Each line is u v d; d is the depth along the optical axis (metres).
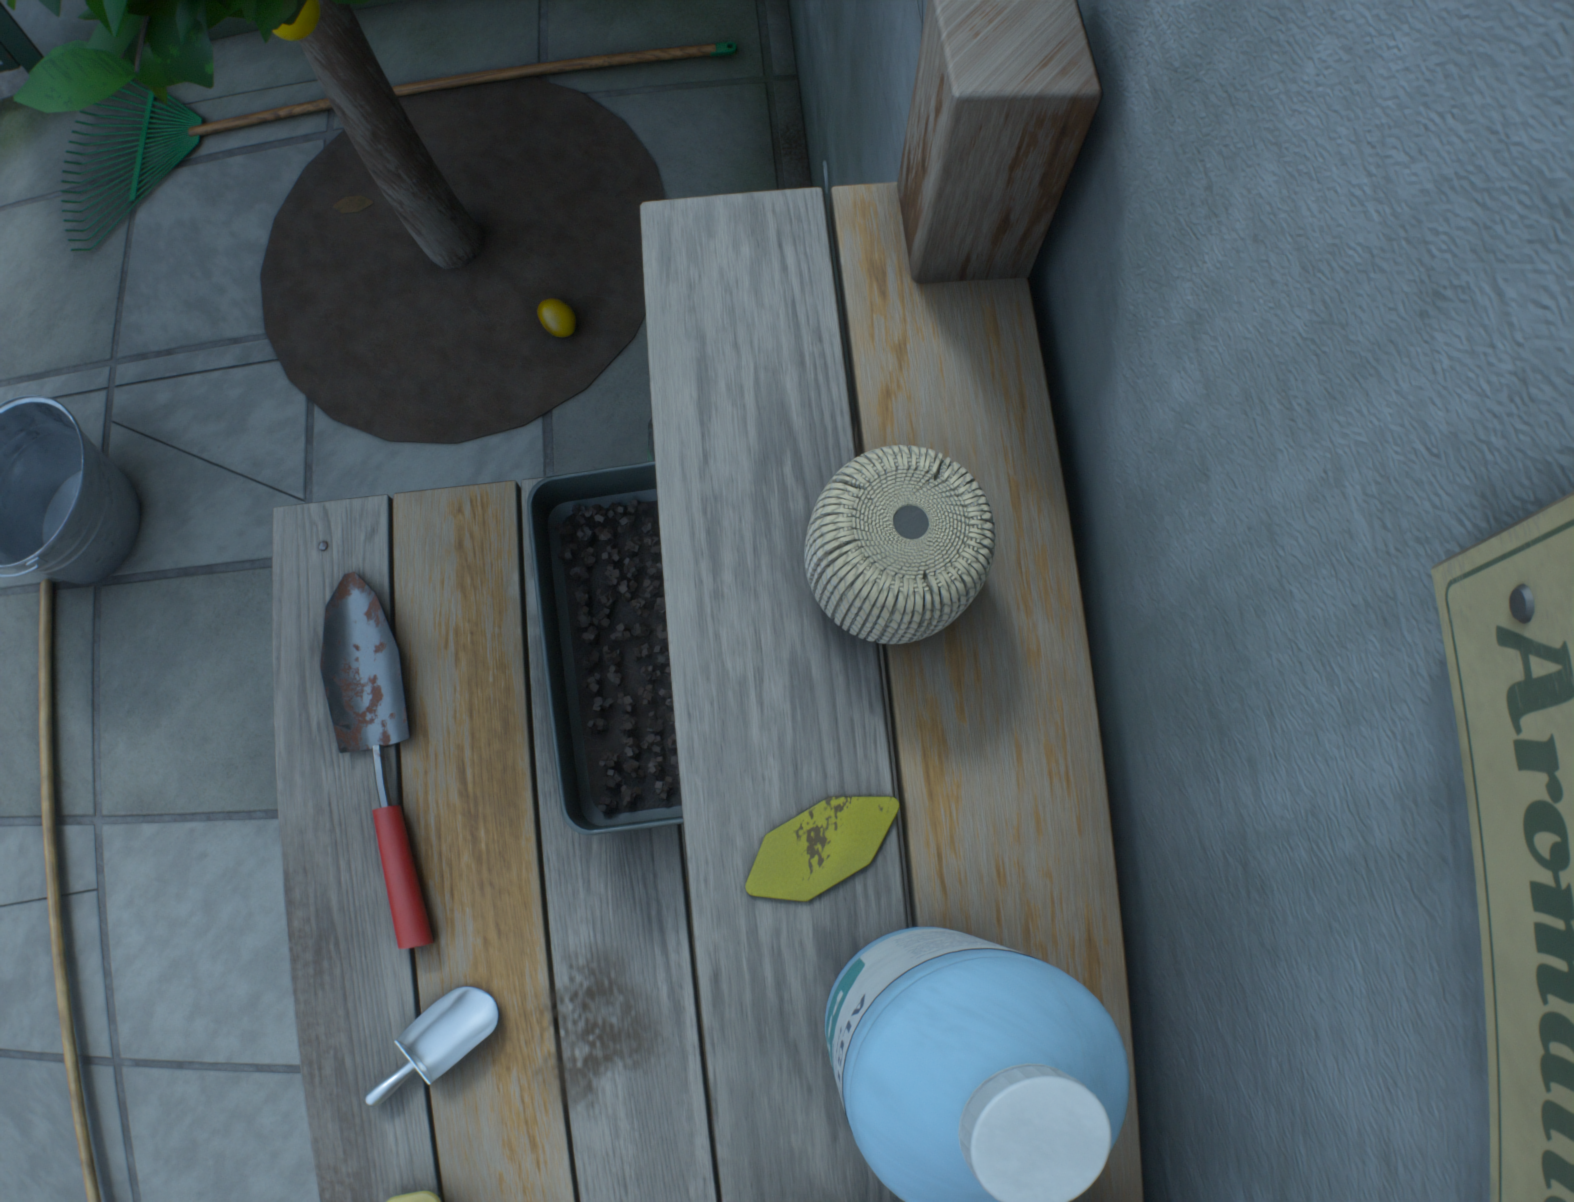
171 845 1.739
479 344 1.925
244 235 1.980
